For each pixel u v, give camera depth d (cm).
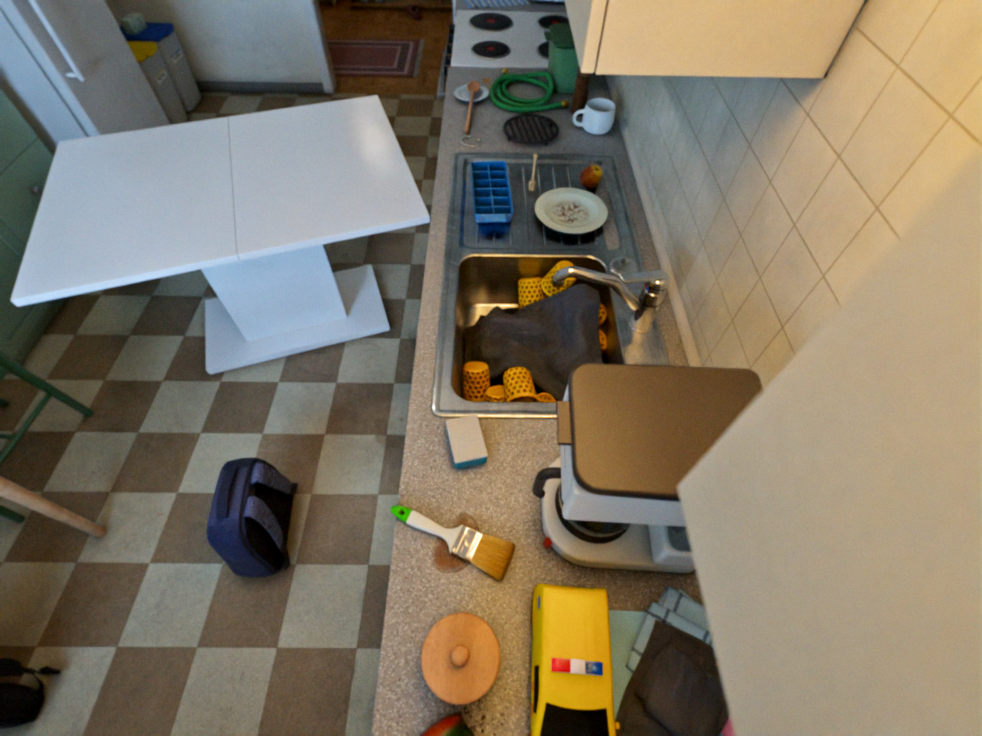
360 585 161.9
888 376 15.0
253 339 216.1
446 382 100.3
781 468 20.3
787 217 73.2
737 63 63.9
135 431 193.8
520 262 125.0
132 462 186.2
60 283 137.3
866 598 15.8
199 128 185.9
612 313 113.9
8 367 163.3
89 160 172.5
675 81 117.4
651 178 133.7
